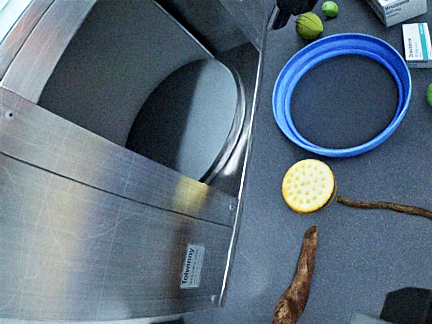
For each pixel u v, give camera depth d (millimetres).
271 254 275
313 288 229
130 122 567
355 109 268
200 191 261
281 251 269
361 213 228
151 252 204
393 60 240
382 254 199
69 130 155
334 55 311
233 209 307
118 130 543
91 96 486
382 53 254
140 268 193
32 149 134
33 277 124
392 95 243
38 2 131
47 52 141
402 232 194
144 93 563
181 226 235
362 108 262
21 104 128
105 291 165
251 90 380
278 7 224
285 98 334
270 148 335
